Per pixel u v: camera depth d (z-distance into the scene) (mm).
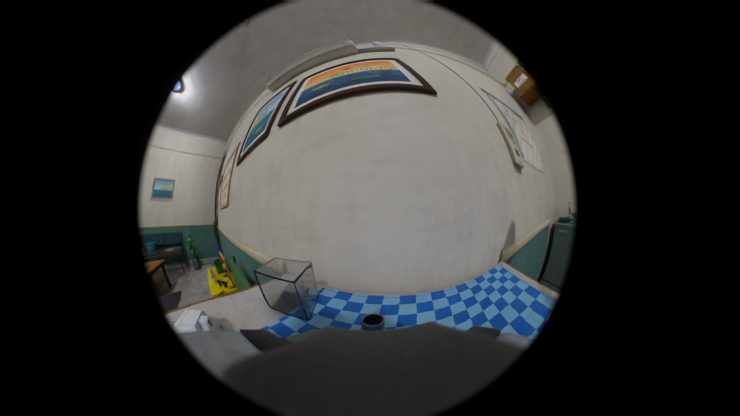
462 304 92
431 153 208
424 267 211
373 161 243
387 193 235
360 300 193
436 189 207
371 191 244
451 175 196
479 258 164
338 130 266
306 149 292
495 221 148
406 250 224
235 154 539
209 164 868
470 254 176
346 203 258
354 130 254
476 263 166
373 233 243
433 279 203
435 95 182
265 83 512
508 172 104
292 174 304
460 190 190
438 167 204
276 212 322
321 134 280
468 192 183
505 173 115
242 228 424
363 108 248
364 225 248
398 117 224
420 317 115
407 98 213
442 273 197
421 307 140
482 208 168
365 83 237
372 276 242
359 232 250
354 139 254
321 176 276
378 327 88
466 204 185
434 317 100
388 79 214
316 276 282
